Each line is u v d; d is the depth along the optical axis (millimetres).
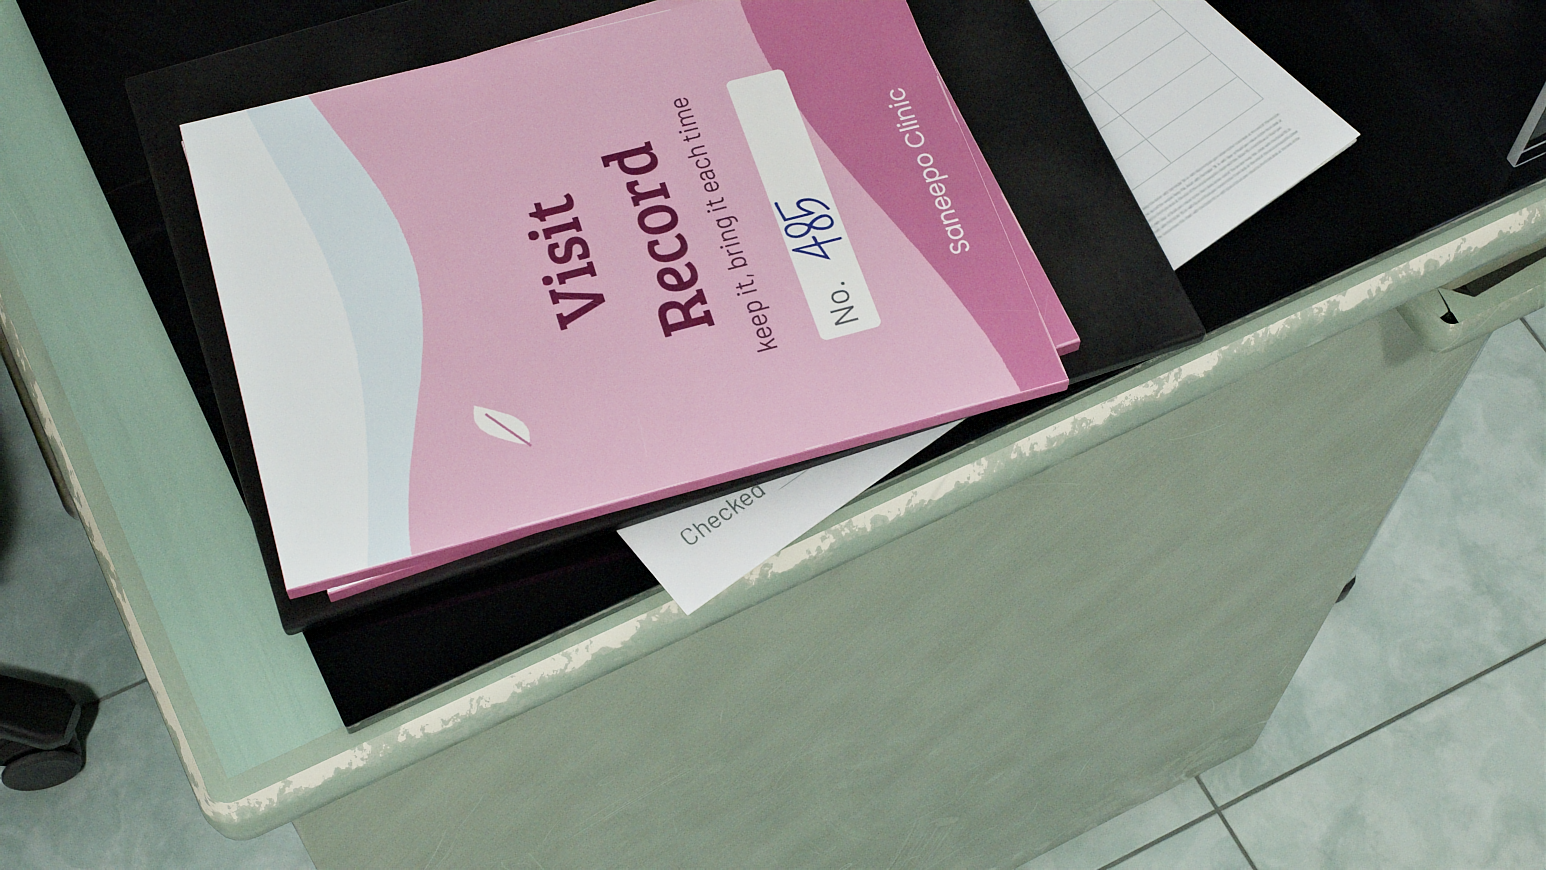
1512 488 1578
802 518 723
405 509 702
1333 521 1146
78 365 758
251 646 710
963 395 723
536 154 766
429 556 696
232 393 734
